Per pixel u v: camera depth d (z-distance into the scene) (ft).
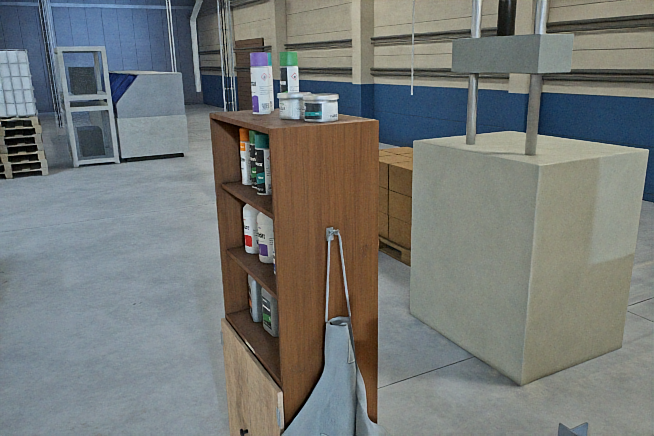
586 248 10.503
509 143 11.760
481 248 10.968
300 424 5.914
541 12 9.610
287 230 5.446
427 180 12.207
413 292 13.331
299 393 5.975
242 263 6.783
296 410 6.010
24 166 31.924
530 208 9.699
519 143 11.733
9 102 30.104
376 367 6.399
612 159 10.248
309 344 5.886
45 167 31.558
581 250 10.447
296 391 5.951
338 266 5.826
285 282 5.573
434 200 12.087
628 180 10.614
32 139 32.916
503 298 10.620
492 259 10.735
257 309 7.209
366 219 5.852
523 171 9.720
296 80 6.280
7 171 30.728
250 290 7.220
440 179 11.799
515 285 10.288
